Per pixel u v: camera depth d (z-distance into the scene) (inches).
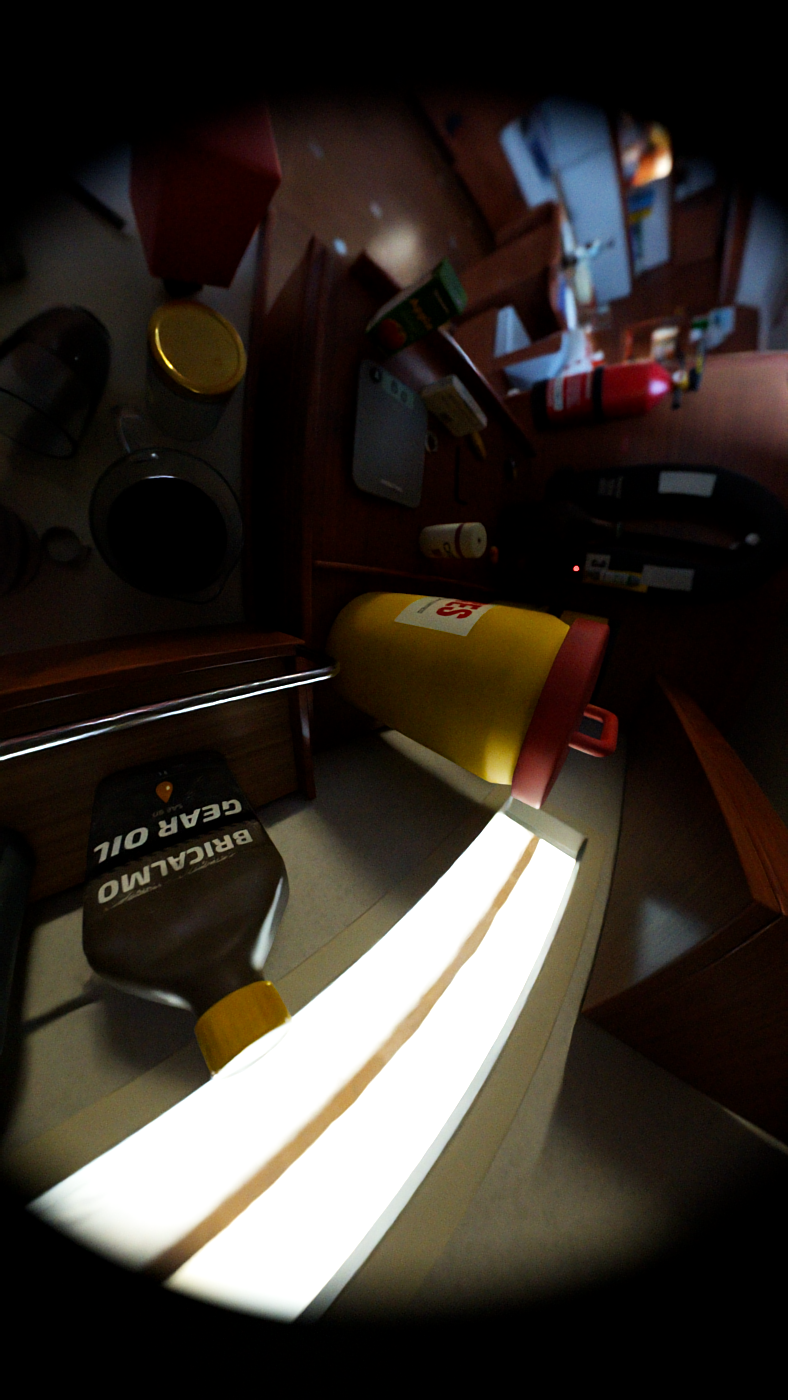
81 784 6.07
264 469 11.18
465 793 15.01
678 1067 3.39
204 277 4.37
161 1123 2.58
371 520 13.03
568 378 15.76
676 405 12.47
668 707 12.97
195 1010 2.89
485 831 13.00
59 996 3.68
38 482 5.30
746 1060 2.33
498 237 26.55
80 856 6.28
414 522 15.16
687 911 4.18
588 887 9.67
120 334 4.79
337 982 6.38
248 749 10.44
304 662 9.88
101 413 5.74
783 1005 2.07
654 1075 3.75
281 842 10.60
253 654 8.32
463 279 35.56
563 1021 5.46
